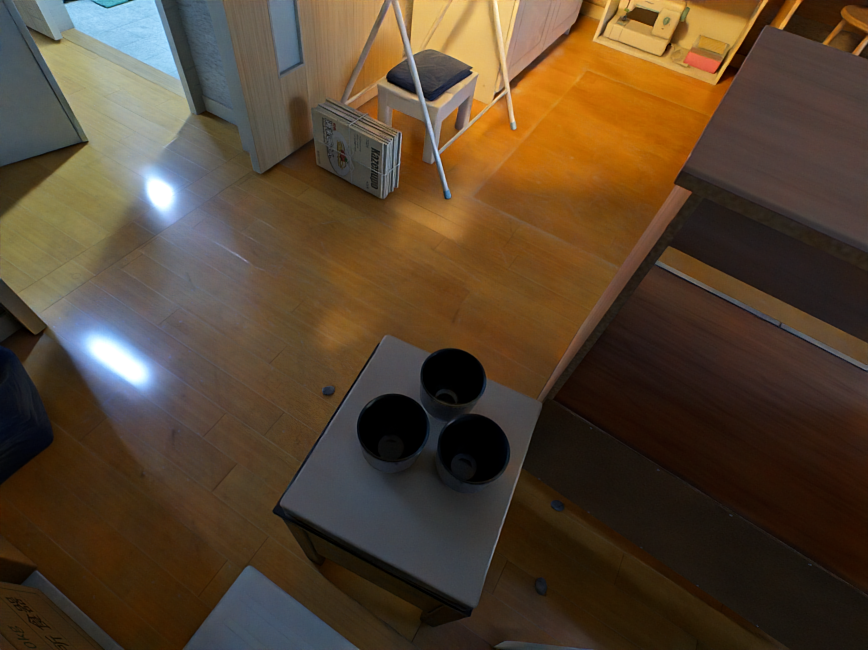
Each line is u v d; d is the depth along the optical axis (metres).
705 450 0.764
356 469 0.616
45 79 1.386
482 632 0.879
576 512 1.029
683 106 2.184
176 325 1.195
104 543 0.896
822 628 0.769
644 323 0.910
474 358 0.630
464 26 1.829
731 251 0.453
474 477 0.616
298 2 1.340
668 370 0.851
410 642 0.857
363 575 0.756
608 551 0.988
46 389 1.060
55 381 1.073
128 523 0.920
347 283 1.338
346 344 1.218
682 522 0.801
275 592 0.549
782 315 1.454
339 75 1.658
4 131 1.401
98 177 1.479
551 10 2.027
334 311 1.275
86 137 1.558
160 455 1.003
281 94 1.460
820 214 0.411
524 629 0.889
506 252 1.484
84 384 1.076
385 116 1.660
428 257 1.433
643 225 1.638
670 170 1.860
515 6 1.687
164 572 0.879
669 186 1.794
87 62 1.853
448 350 0.635
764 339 0.920
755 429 0.798
